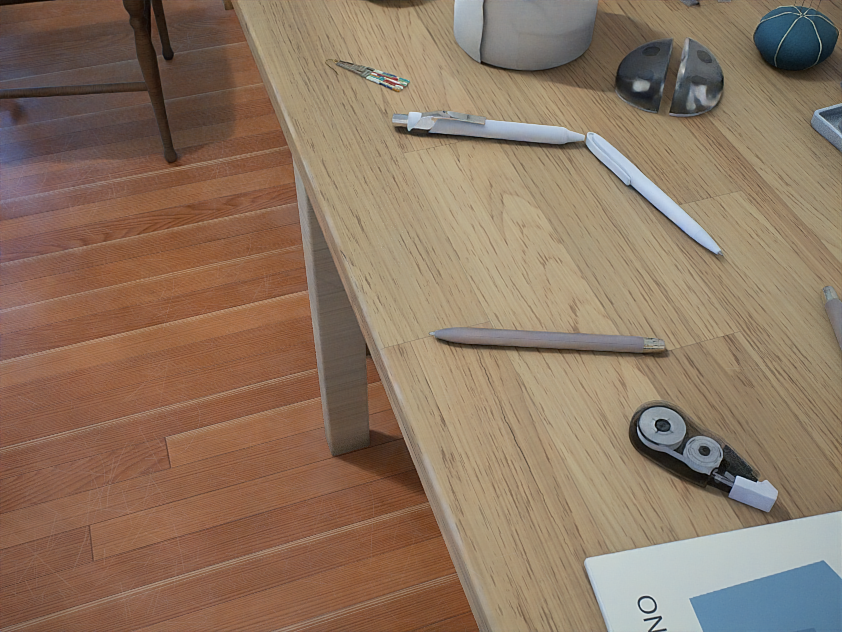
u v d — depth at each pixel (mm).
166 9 2199
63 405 1428
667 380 533
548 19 707
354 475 1350
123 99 1959
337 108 704
